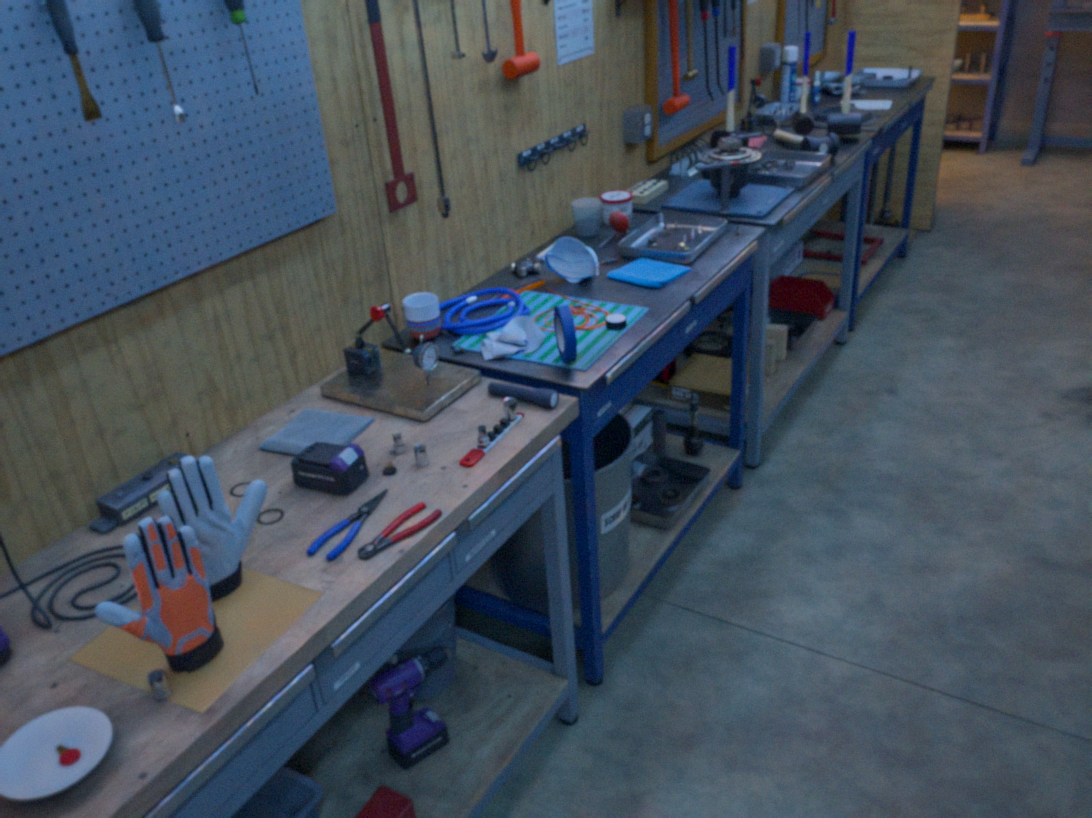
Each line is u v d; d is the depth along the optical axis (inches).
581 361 81.48
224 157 67.73
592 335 86.03
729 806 82.56
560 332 82.28
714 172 116.49
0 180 54.57
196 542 49.94
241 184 69.51
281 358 77.70
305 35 71.92
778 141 143.77
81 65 57.34
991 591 104.40
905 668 95.29
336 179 79.04
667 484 115.76
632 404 126.64
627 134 121.35
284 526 62.97
